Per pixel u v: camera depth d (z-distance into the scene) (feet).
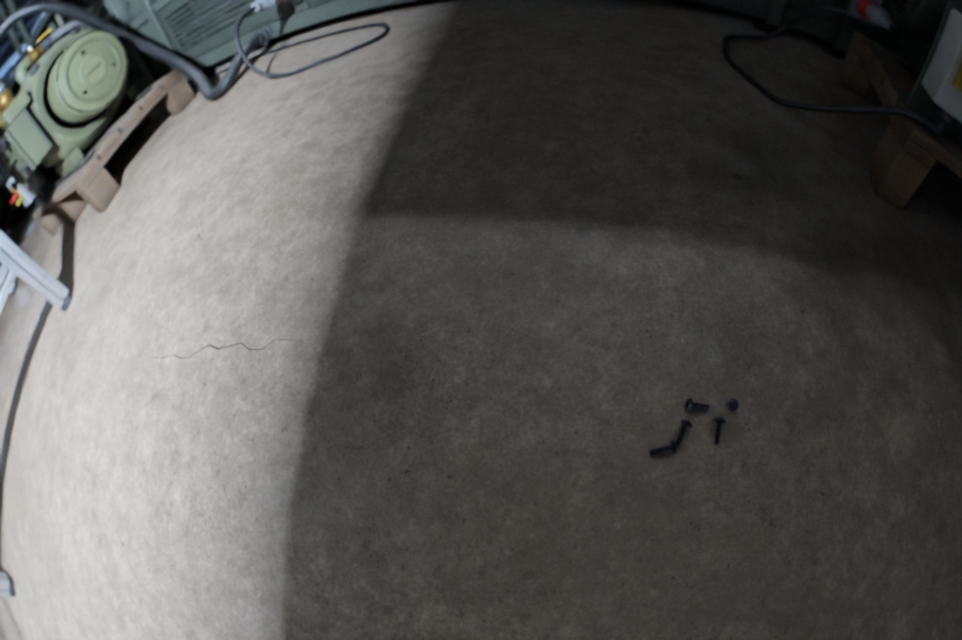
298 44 2.772
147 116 2.861
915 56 1.077
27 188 1.668
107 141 1.904
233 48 2.836
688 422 0.956
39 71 0.898
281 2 2.315
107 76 1.619
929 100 0.845
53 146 1.490
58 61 0.993
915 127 0.895
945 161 0.873
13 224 4.472
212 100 2.454
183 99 2.645
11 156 1.031
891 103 1.095
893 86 1.059
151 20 2.102
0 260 0.917
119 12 1.801
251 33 2.701
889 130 1.136
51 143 1.394
